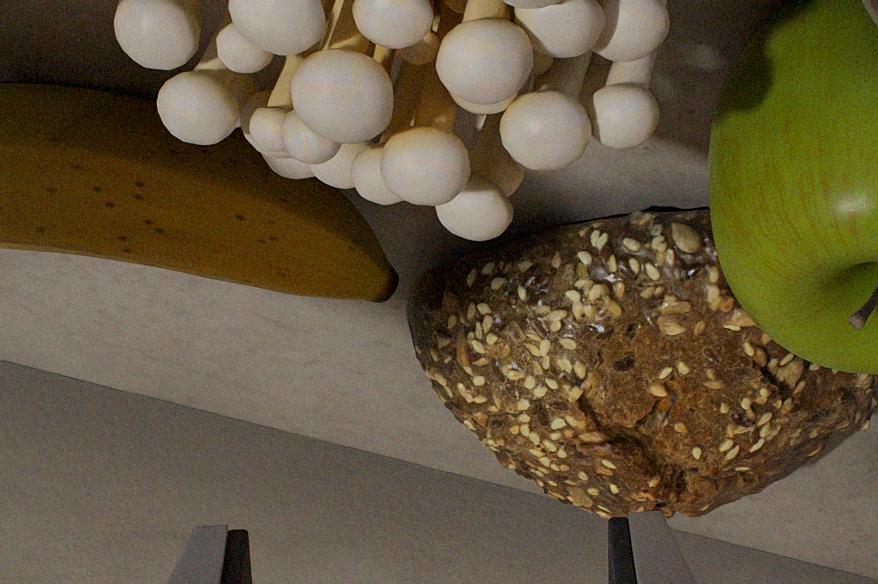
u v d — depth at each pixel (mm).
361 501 736
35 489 712
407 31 438
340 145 460
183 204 580
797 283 509
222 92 466
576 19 443
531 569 739
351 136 445
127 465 723
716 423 616
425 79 473
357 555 727
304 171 505
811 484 700
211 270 587
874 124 493
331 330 669
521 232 621
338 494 735
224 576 246
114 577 704
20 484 711
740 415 615
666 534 249
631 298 596
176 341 683
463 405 631
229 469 730
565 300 600
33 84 594
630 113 465
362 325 665
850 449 683
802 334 522
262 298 661
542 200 609
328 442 717
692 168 591
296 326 669
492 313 610
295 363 684
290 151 460
